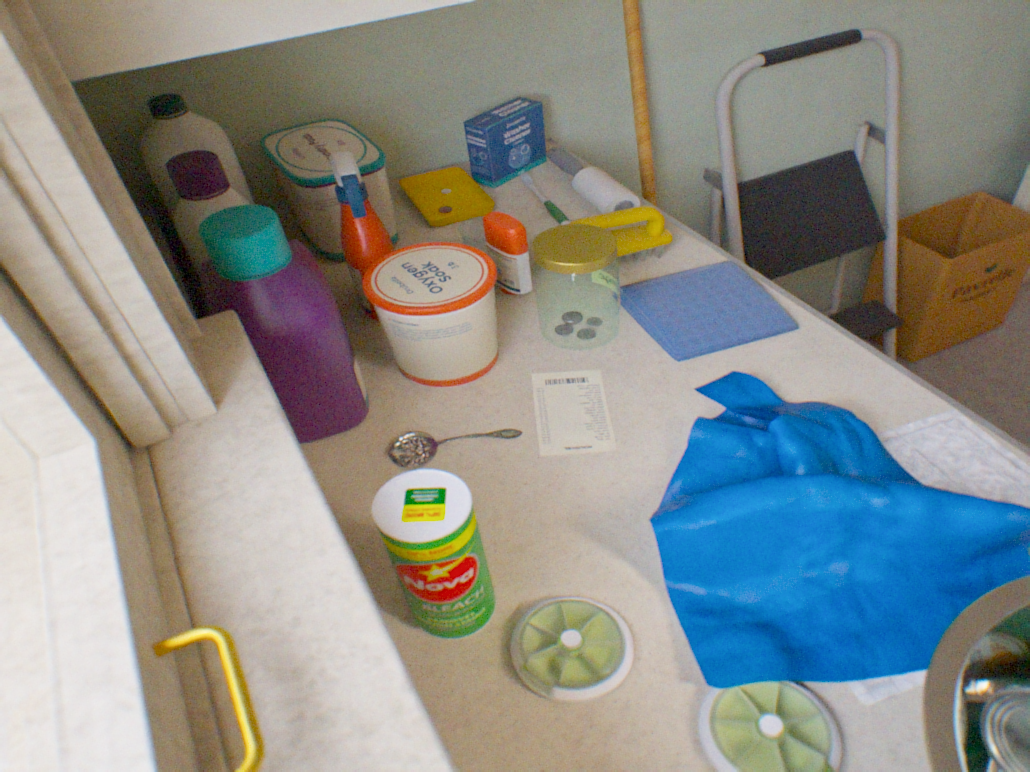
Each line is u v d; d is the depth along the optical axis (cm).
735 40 144.6
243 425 57.1
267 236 71.0
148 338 52.1
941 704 48.8
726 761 55.0
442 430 84.6
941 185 201.0
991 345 207.6
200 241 90.6
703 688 60.6
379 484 79.2
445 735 59.2
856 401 83.6
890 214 176.1
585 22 129.3
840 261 193.8
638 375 89.3
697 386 87.2
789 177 169.2
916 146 186.7
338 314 78.4
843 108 167.9
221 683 41.6
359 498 78.0
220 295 74.8
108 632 37.4
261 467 53.7
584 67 134.5
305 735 39.1
